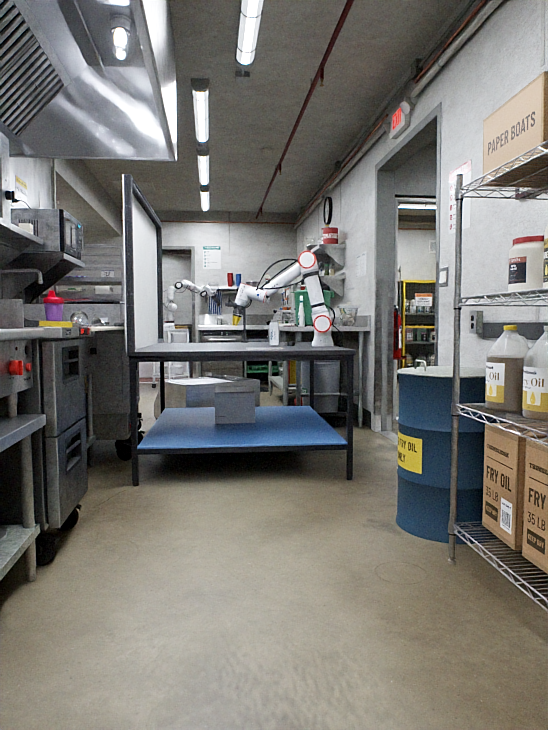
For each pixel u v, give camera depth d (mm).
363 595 1882
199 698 1359
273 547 2295
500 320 2667
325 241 5735
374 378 4760
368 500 2904
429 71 3347
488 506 2040
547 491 1672
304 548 2284
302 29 3323
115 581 1989
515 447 1842
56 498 2061
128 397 3701
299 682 1421
